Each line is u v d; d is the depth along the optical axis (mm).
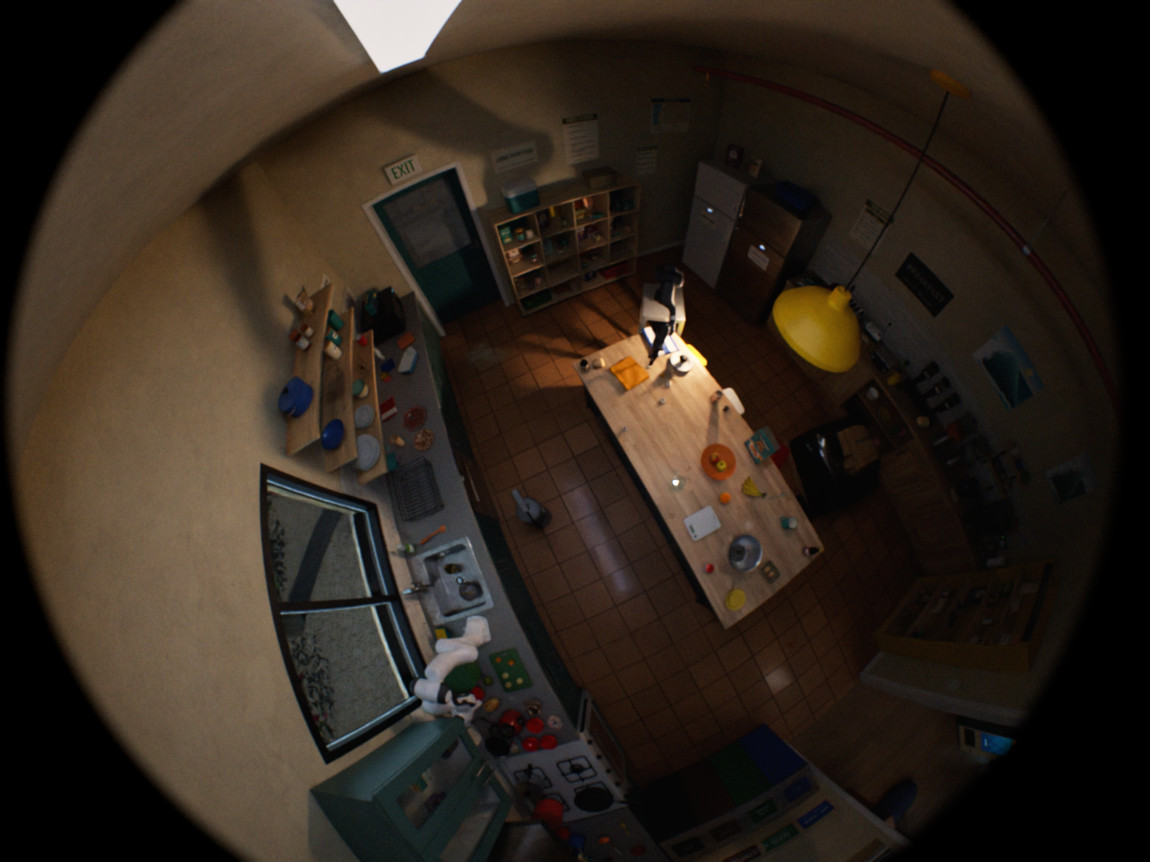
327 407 1705
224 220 930
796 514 1702
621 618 2295
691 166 3212
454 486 2106
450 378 3691
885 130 361
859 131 1253
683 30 785
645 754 1579
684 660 2022
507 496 2941
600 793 933
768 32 414
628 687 1968
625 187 2842
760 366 3275
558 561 2603
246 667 427
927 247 1283
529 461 3086
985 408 1119
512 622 1638
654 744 1626
